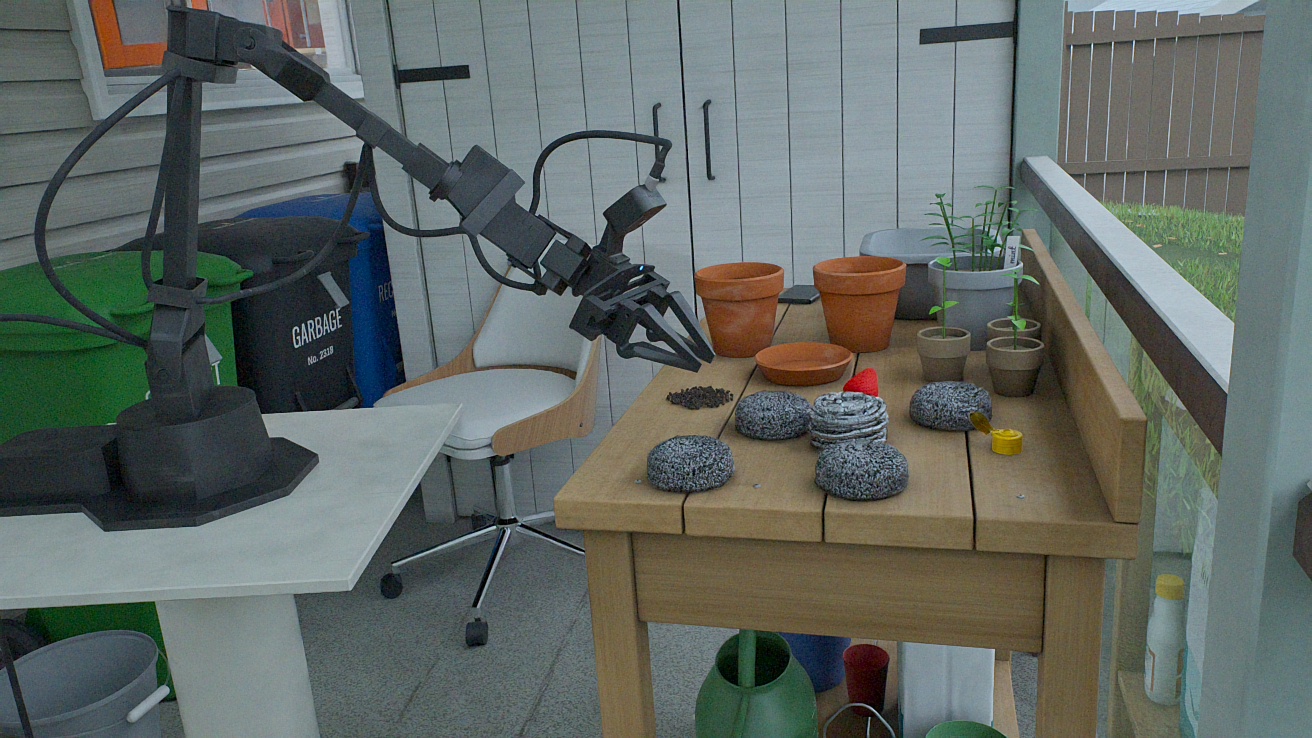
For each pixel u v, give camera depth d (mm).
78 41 2524
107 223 2638
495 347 2646
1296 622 596
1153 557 2476
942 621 907
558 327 2579
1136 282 1040
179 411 939
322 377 2586
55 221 2470
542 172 2575
